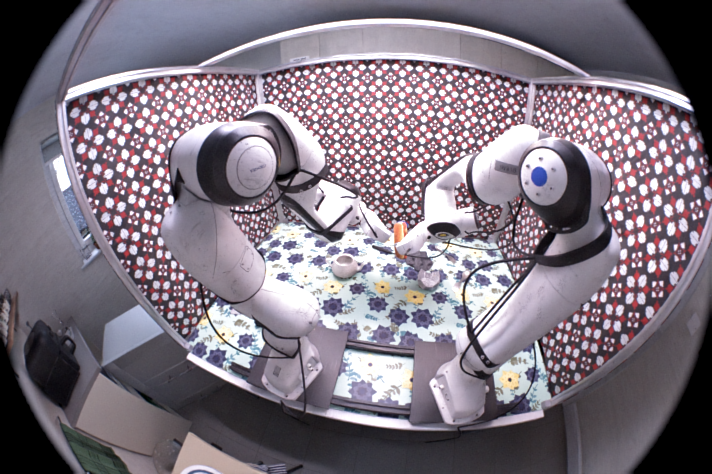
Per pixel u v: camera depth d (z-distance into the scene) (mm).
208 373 1064
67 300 501
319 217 494
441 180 530
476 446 800
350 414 523
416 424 481
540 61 744
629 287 242
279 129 275
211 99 680
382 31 932
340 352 671
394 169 1120
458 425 455
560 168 150
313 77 900
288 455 842
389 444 916
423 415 477
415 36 915
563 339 494
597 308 362
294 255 1167
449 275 1005
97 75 382
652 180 152
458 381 459
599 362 283
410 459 817
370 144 1076
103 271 857
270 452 842
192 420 898
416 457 822
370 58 767
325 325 802
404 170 1118
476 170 345
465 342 331
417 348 670
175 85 479
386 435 968
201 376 1027
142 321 779
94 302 746
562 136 544
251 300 403
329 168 1198
